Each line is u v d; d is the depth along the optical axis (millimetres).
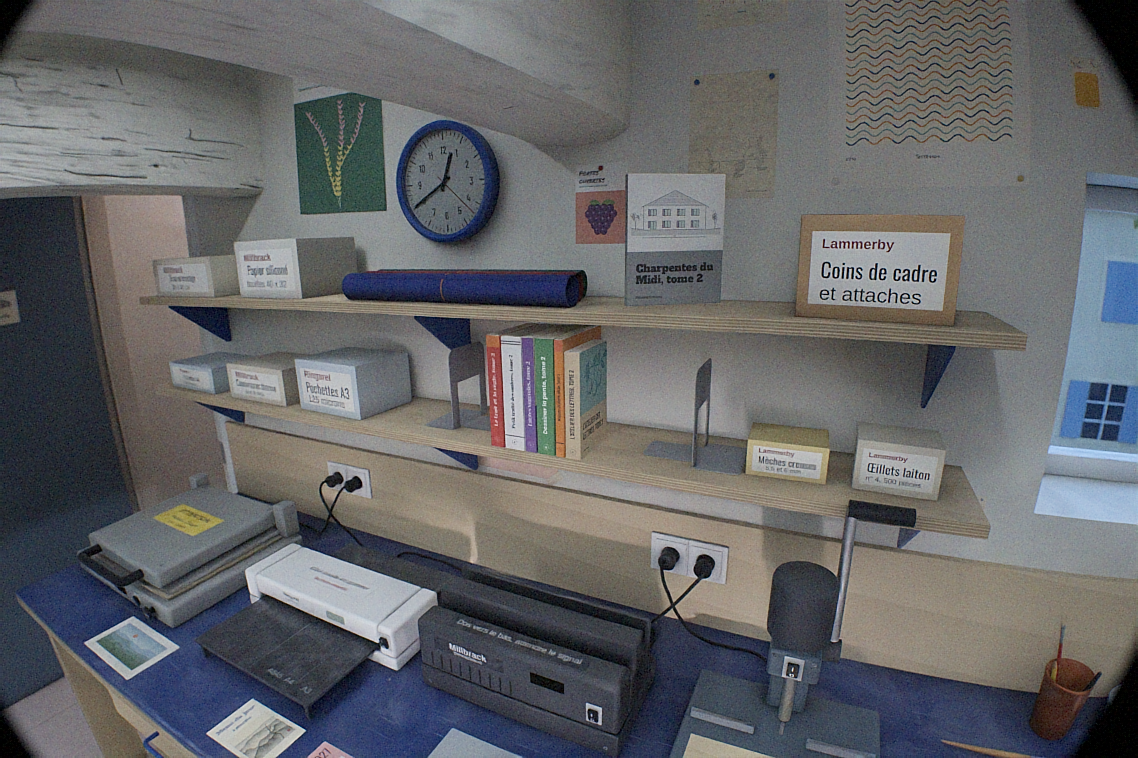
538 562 1297
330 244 1241
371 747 857
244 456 1738
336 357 1260
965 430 864
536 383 954
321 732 883
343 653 1016
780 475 859
